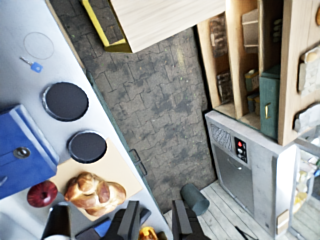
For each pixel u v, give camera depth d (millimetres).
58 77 456
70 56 450
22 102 444
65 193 538
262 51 976
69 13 1103
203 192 2250
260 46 958
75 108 500
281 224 1488
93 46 1222
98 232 688
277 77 950
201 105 1803
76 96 489
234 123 1467
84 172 584
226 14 1066
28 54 415
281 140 1087
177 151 1900
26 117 434
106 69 1311
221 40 1410
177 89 1621
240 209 1929
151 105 1573
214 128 1686
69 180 573
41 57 427
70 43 1062
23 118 418
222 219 1898
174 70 1540
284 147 1100
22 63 416
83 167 577
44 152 449
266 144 1166
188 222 87
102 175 616
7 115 369
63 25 1113
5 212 527
